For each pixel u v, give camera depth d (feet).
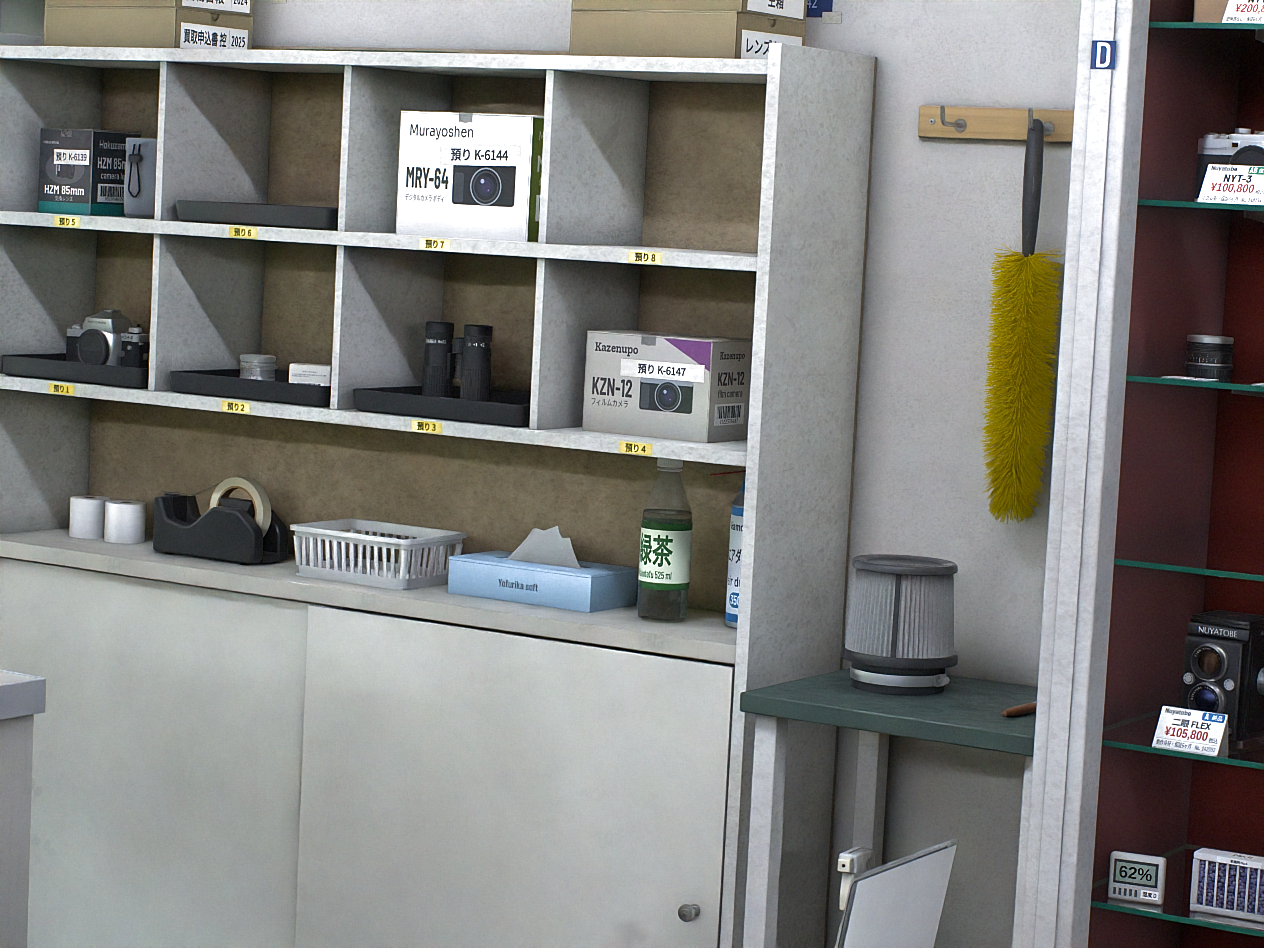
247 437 14.260
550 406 12.501
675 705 12.081
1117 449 10.384
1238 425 11.480
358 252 13.021
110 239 14.670
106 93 14.636
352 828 13.018
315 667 13.083
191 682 13.547
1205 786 11.629
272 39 14.095
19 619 14.112
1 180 14.115
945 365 12.268
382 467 13.829
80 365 13.822
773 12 12.098
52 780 14.050
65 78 14.420
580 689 12.329
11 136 14.144
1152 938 11.467
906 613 11.653
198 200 13.698
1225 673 10.520
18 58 13.907
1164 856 11.465
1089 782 10.450
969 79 12.141
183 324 13.690
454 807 12.712
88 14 13.766
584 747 12.333
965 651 12.286
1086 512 10.330
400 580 13.060
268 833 13.347
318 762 13.102
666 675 12.097
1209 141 10.439
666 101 12.892
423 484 13.706
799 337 12.002
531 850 12.505
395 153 13.182
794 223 11.880
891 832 12.516
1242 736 10.551
